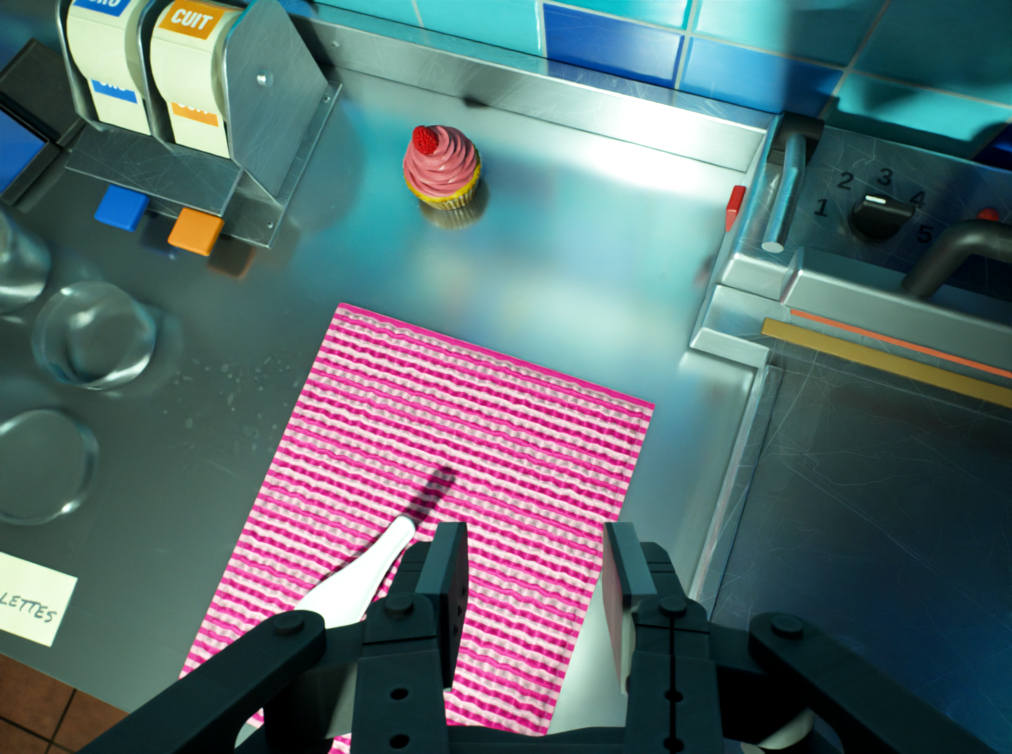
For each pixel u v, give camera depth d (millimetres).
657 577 141
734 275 453
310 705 112
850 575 421
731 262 437
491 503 512
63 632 529
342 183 589
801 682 101
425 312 555
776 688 109
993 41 378
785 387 451
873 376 448
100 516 547
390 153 591
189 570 529
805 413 446
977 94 417
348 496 525
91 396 571
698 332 477
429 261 564
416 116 596
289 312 568
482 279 556
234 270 582
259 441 546
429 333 548
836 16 399
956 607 411
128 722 93
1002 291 406
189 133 532
